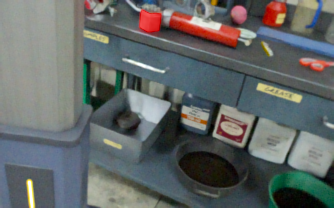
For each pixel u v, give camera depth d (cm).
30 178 51.9
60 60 42.9
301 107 93.1
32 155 49.6
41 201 54.7
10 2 38.7
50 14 39.3
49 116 47.4
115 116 174.7
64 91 45.9
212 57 97.0
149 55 106.8
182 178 136.7
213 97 103.7
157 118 177.2
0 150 49.3
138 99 177.1
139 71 111.2
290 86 91.1
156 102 173.5
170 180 141.2
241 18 127.2
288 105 94.5
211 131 180.3
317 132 94.4
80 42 46.6
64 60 43.4
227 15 143.3
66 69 44.3
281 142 156.6
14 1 38.7
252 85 96.4
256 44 111.2
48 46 41.5
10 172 51.4
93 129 145.4
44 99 45.8
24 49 41.9
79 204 58.3
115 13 119.0
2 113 47.5
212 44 103.9
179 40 102.5
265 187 146.4
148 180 139.2
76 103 49.7
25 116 47.6
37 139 47.6
